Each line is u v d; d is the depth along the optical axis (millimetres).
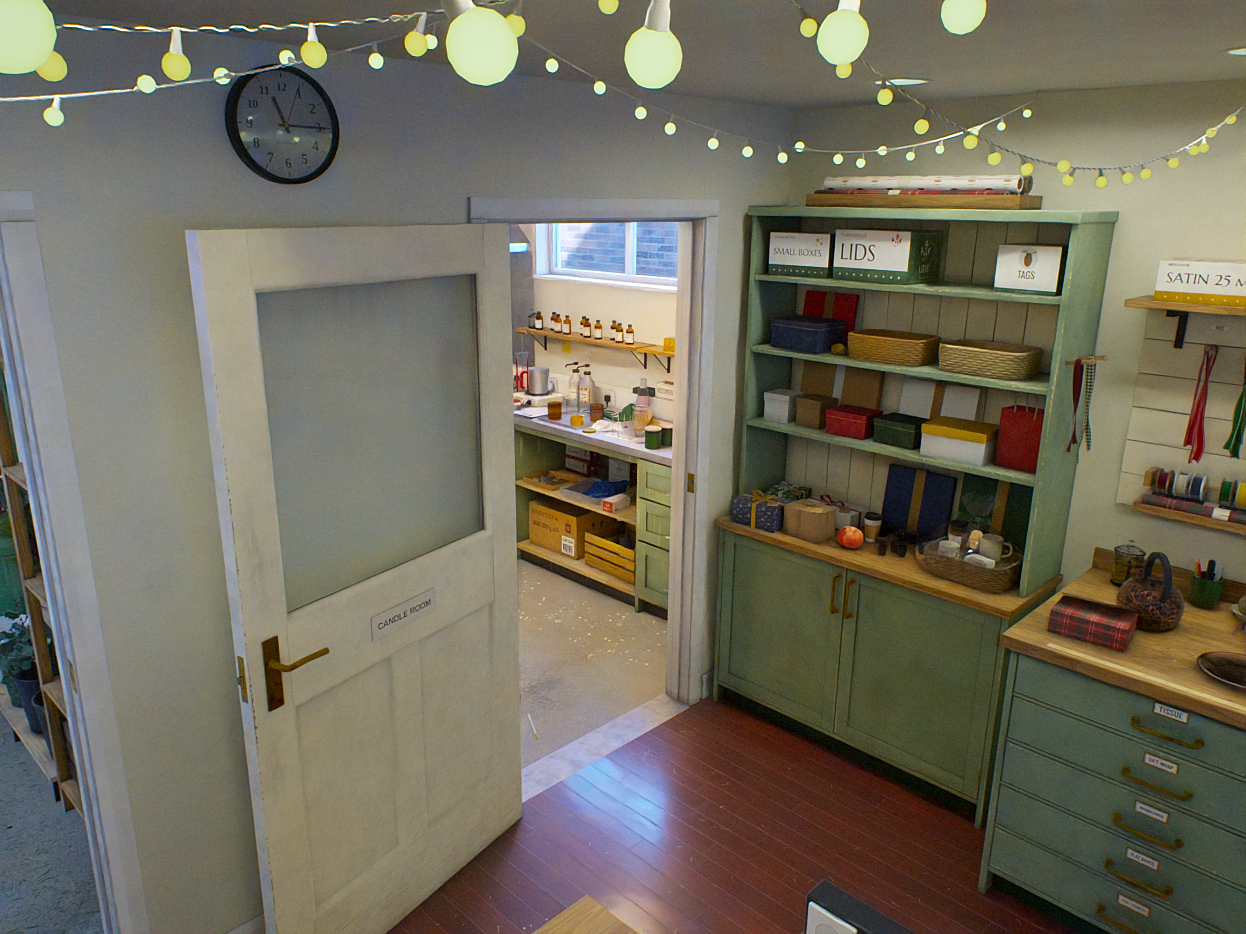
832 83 2826
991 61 2353
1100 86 2849
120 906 2354
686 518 3773
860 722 3503
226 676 2441
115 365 2095
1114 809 2586
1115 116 2891
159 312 2138
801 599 3588
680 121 3226
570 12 1783
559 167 2885
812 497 3848
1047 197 3074
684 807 3320
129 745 2296
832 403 3618
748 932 2763
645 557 4706
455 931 2753
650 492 4589
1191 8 1699
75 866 3005
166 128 2071
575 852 3087
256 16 1877
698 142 3313
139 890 2377
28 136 1894
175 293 2155
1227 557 2908
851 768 3561
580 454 5497
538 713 3909
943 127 3271
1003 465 3132
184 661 2351
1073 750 2635
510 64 298
